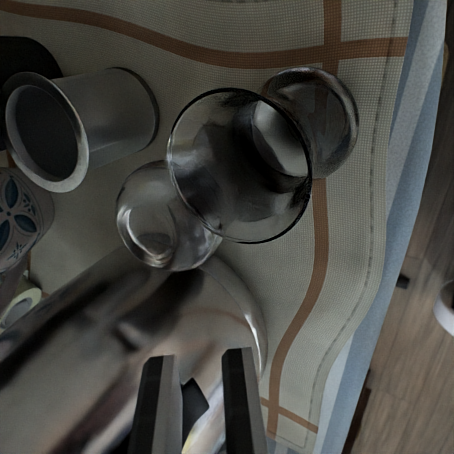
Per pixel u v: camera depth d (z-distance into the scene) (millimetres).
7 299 333
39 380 202
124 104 255
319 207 257
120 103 253
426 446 1394
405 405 1366
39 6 291
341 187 245
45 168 260
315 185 252
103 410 201
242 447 100
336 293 276
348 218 251
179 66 262
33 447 184
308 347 304
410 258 1163
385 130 223
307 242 270
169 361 128
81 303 240
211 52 248
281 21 224
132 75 272
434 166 1044
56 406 195
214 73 253
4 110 243
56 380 203
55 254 397
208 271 278
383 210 240
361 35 210
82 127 222
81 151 229
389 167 230
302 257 277
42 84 223
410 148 222
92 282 257
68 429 192
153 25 258
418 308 1212
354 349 288
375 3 202
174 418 120
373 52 211
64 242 383
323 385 312
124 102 255
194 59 255
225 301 271
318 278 277
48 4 287
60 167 265
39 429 189
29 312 250
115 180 324
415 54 204
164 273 265
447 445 1355
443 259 1125
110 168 321
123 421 203
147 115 270
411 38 203
